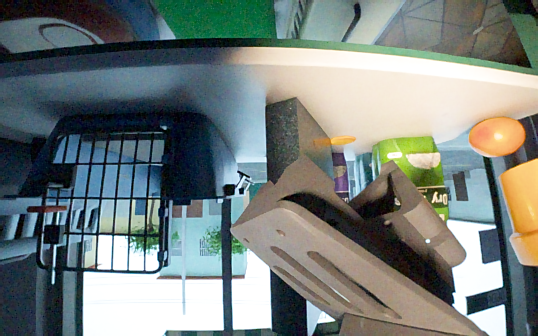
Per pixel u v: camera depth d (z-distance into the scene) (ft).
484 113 0.957
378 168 1.574
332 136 1.383
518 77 0.663
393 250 0.198
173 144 0.797
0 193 0.965
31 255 2.175
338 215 0.180
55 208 0.612
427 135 1.398
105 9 1.381
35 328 1.980
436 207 1.297
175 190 0.737
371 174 1.954
